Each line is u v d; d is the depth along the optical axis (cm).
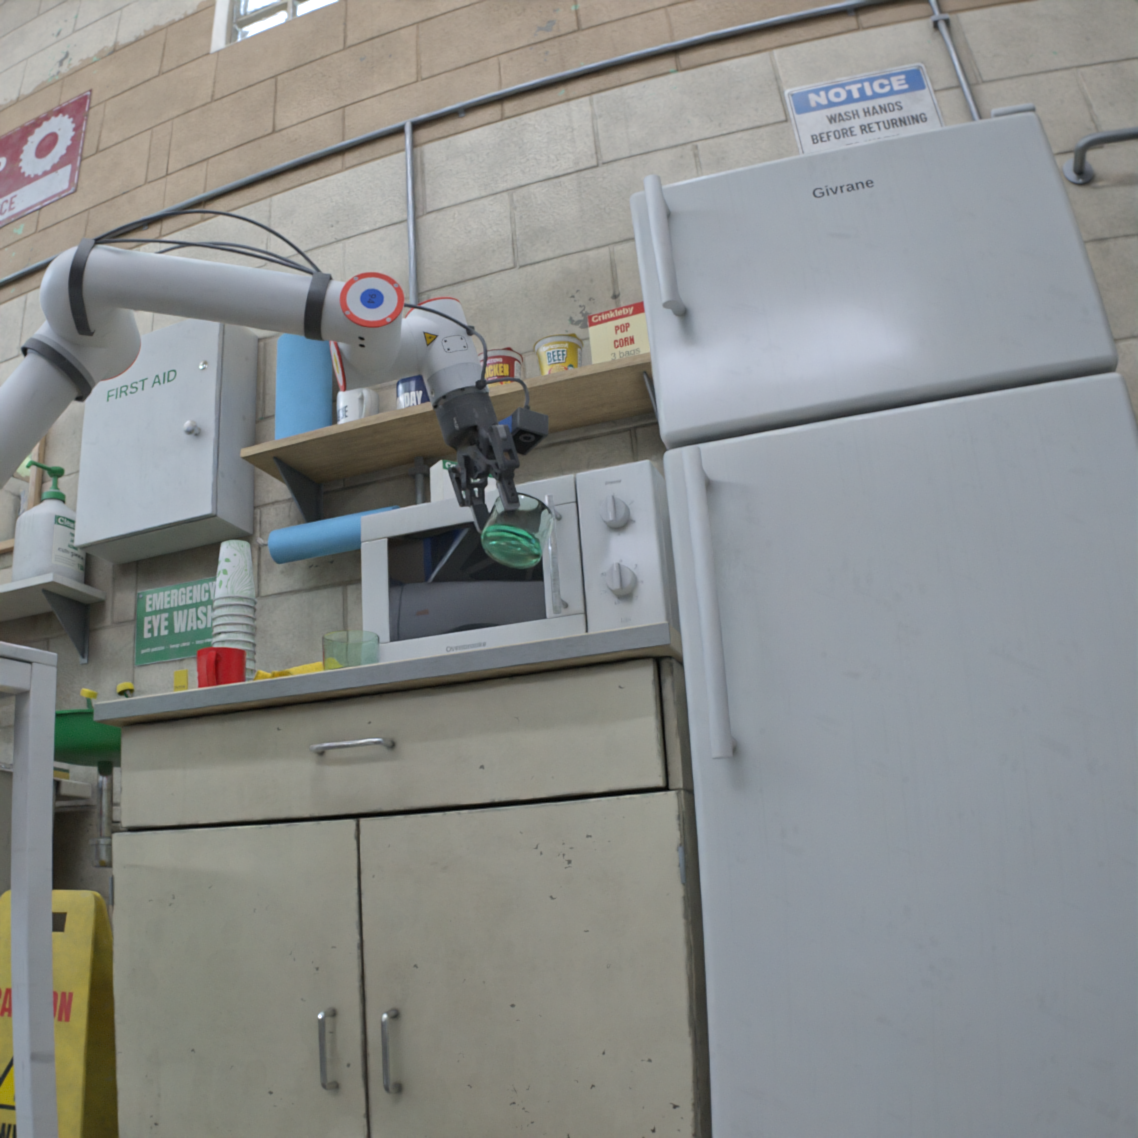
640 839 132.2
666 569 152.7
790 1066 105.7
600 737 137.3
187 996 153.7
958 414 113.4
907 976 103.0
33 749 119.2
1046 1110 93.4
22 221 298.1
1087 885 97.2
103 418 240.6
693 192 133.2
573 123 224.7
